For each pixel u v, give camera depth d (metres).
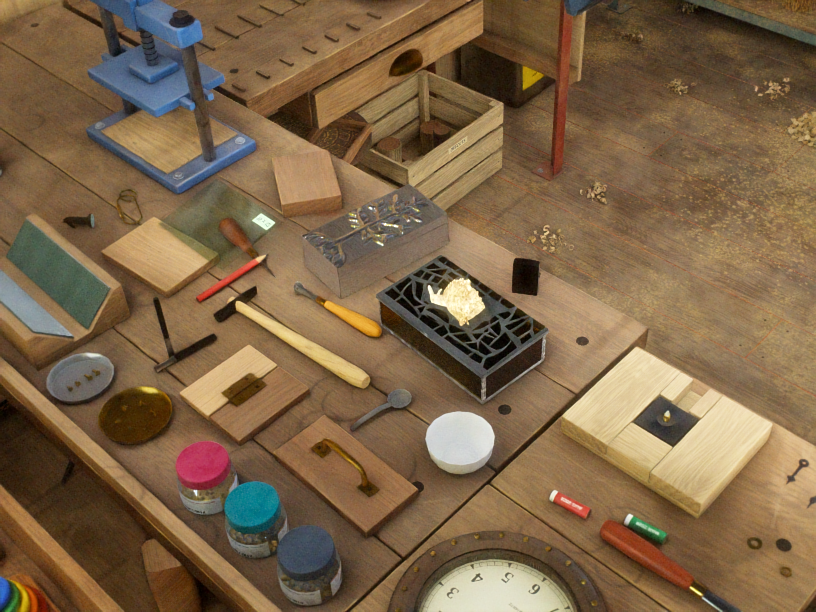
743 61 3.479
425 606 1.152
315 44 2.109
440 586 1.170
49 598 1.228
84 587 1.138
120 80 1.725
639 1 3.803
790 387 2.435
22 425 2.205
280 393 1.384
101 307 1.478
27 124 1.898
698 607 1.149
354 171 1.757
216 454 1.249
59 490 2.078
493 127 2.966
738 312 2.621
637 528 1.213
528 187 3.025
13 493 2.077
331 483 1.270
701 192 2.978
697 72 3.440
